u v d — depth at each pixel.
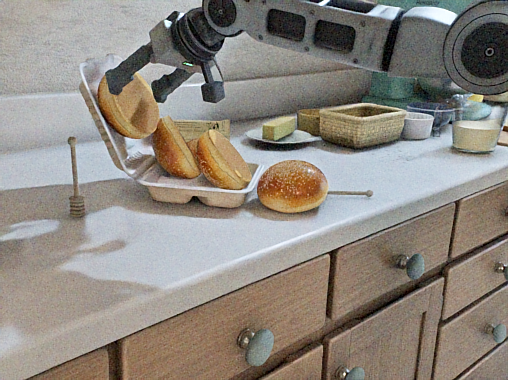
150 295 0.626
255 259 0.729
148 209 0.865
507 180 1.279
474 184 1.117
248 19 0.724
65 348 0.566
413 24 0.642
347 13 0.671
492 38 0.606
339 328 0.979
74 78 1.191
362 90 1.847
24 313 0.581
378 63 0.676
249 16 0.721
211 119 1.439
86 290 0.627
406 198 0.965
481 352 1.422
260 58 1.534
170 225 0.809
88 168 1.048
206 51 0.782
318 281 0.873
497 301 1.412
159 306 0.635
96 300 0.608
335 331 0.968
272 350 0.835
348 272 0.926
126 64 0.823
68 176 0.999
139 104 0.906
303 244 0.791
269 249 0.749
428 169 1.135
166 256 0.713
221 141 0.952
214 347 0.746
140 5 1.254
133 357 0.655
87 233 0.771
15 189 0.924
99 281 0.647
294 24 0.709
